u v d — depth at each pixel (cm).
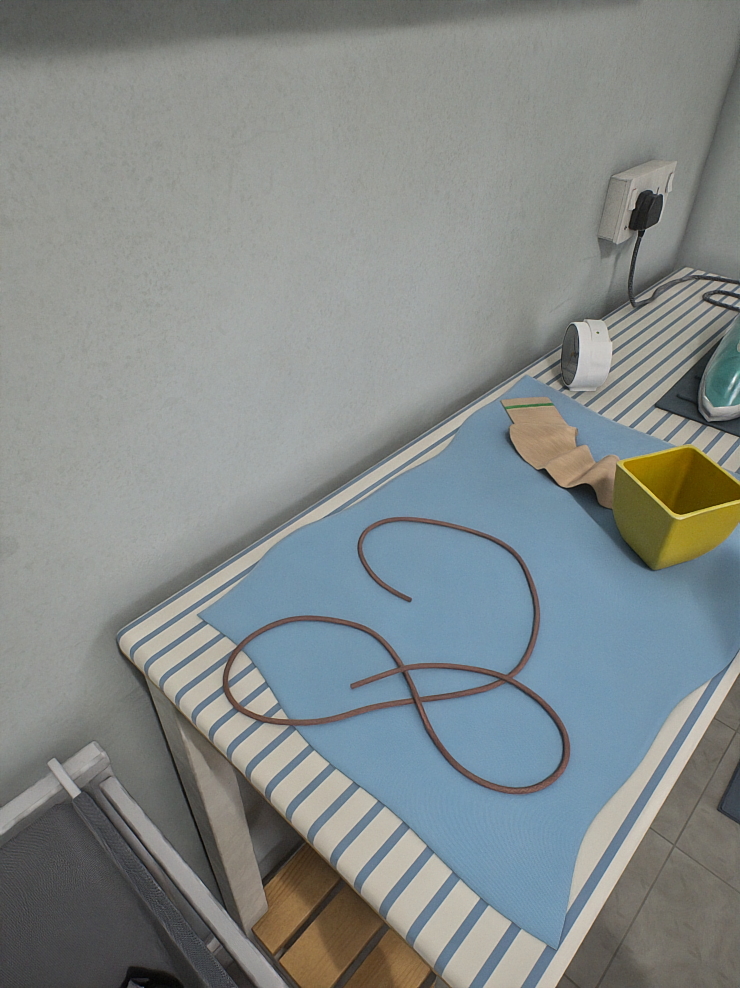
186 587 61.2
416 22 55.4
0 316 41.2
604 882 42.1
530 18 65.8
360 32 51.7
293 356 62.0
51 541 51.2
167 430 54.8
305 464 70.5
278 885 102.6
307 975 93.6
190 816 85.0
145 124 42.6
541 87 72.1
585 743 49.3
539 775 47.4
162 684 53.6
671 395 87.3
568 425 82.0
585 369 84.4
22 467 46.7
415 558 64.1
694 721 50.9
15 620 52.0
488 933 39.8
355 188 58.5
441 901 41.1
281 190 52.7
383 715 50.9
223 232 50.5
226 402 58.3
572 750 48.8
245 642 55.6
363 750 48.6
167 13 40.7
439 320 77.3
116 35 39.1
